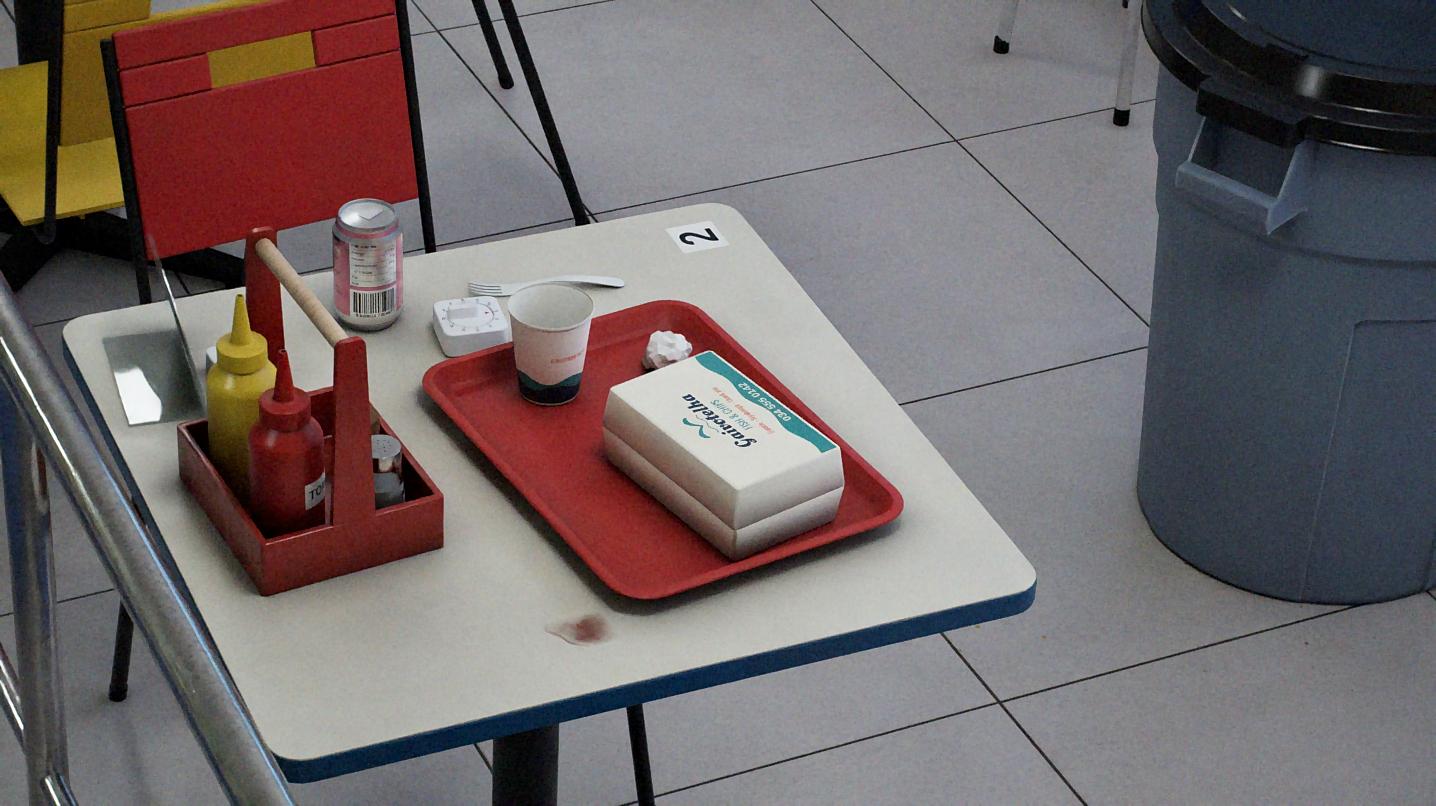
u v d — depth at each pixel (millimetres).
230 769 2412
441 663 2875
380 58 3783
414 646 2892
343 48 3758
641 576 2983
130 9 3806
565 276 3373
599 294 3369
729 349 3262
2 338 2852
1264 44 3897
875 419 3206
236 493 3028
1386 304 3983
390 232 3245
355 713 2816
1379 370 4044
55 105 3858
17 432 2896
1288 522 4182
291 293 2932
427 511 2980
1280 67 3880
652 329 3312
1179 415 4217
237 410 2980
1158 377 4264
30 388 2792
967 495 3110
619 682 2864
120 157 3667
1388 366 4041
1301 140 3848
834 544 3038
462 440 3149
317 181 3784
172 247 3722
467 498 3073
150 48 3651
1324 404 4073
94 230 4763
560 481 3097
